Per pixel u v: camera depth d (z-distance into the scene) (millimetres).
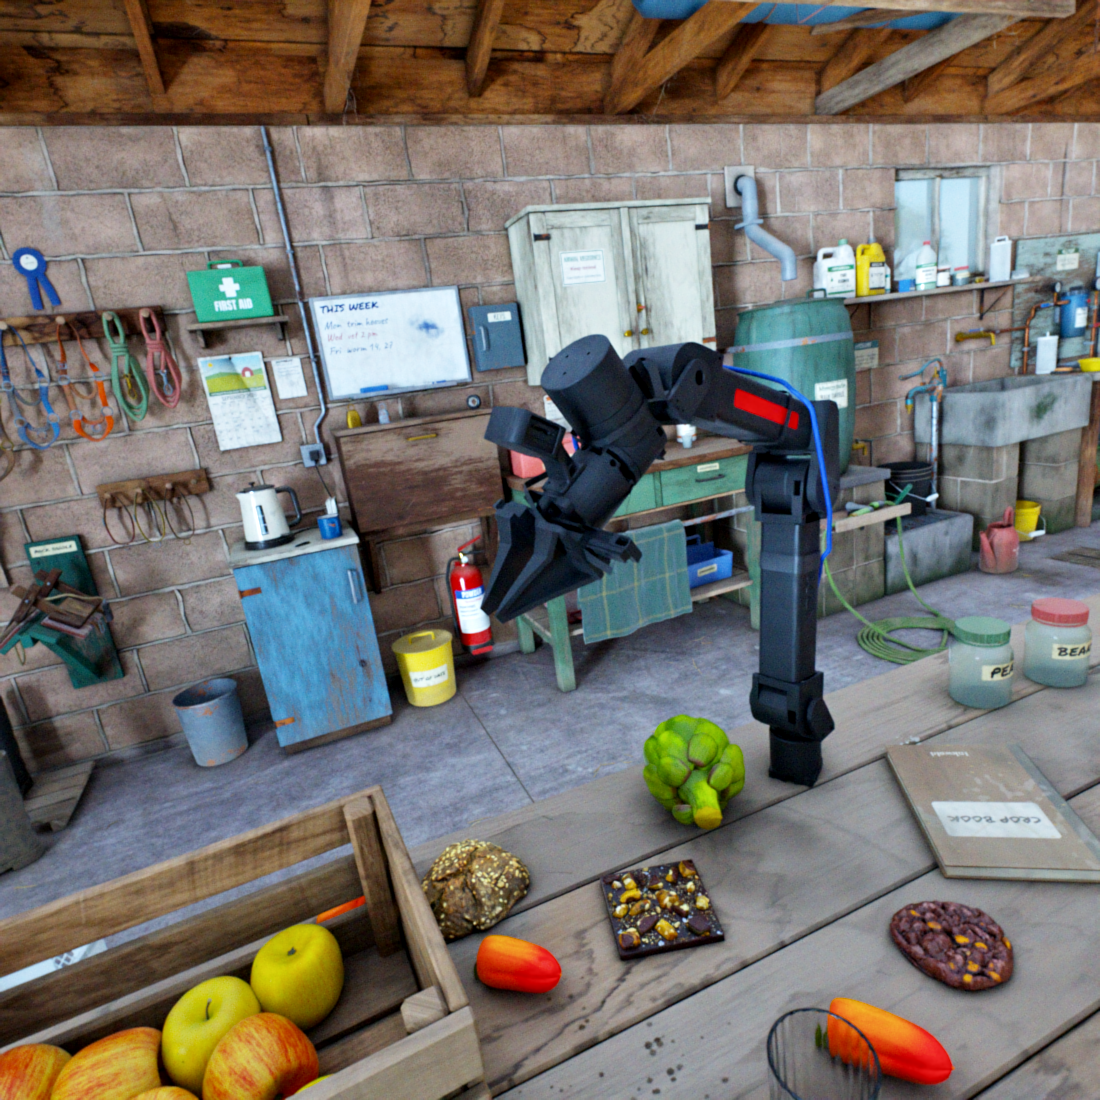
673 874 683
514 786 2200
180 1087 513
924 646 2758
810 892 656
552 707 2677
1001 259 3775
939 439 3796
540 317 2730
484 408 2781
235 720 2605
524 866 721
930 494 3703
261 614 2403
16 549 2426
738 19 2216
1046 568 3385
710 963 595
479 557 3100
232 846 580
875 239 3428
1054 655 930
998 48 3572
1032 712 894
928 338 3867
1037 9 2103
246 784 2425
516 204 2845
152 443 2519
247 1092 464
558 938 643
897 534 3272
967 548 3460
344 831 621
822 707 777
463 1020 391
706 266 2936
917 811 723
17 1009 532
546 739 2452
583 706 2651
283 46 2488
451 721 2675
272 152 2478
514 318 2869
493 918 664
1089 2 3294
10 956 523
